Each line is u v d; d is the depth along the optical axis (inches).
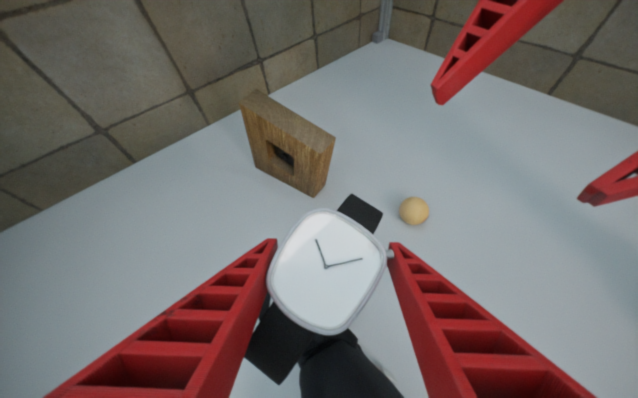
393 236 16.29
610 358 11.85
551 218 16.38
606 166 18.66
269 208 18.20
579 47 20.81
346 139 22.17
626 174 2.25
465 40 3.67
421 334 2.42
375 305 13.86
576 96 22.77
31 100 15.55
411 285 2.83
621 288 13.63
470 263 14.94
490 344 2.29
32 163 17.33
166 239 17.17
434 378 2.10
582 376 11.52
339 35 29.12
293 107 25.55
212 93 22.99
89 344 13.54
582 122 21.66
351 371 8.46
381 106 24.76
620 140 20.14
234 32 21.21
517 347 2.10
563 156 19.49
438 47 29.49
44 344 13.68
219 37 20.65
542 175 18.51
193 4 18.21
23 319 14.54
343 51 31.04
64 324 14.24
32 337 13.93
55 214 19.06
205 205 18.72
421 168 19.62
